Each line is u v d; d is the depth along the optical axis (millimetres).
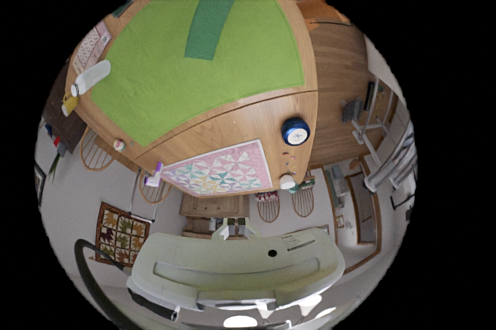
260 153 499
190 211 2075
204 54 185
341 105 751
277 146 458
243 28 122
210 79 248
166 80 238
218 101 308
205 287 52
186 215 2046
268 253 77
